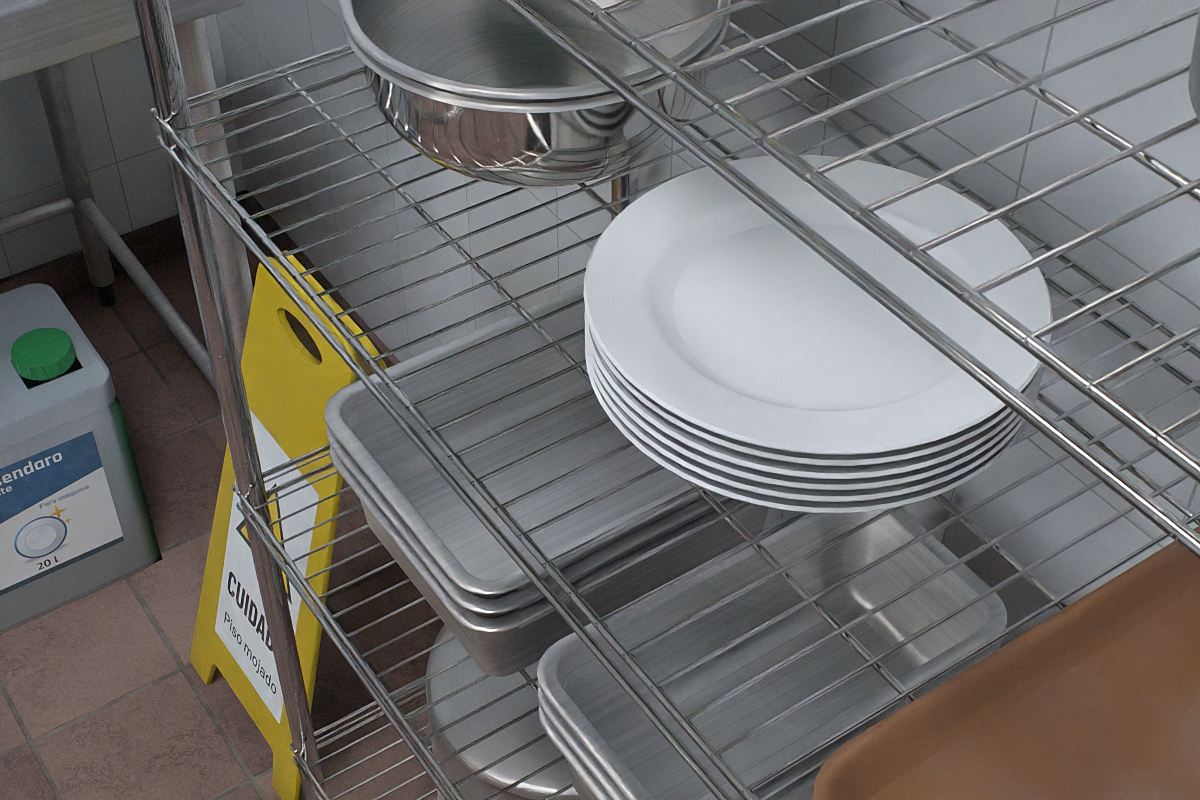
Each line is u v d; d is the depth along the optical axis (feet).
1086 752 2.627
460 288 6.896
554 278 6.078
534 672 5.134
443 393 3.271
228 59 8.316
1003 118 3.729
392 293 3.496
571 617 2.955
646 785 3.970
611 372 3.060
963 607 2.871
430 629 7.013
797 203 3.391
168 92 3.909
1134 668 2.748
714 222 3.348
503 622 4.103
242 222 8.991
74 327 6.909
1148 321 3.438
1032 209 3.767
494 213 6.303
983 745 2.637
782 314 3.169
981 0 2.054
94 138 8.210
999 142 3.772
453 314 7.080
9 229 7.959
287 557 4.696
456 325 3.421
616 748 4.047
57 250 8.464
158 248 8.771
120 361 8.251
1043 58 3.550
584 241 3.624
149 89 8.228
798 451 2.835
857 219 1.739
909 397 2.965
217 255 4.287
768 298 3.204
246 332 5.888
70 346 6.570
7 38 5.029
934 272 1.669
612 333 3.056
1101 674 2.739
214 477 7.665
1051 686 2.722
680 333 3.128
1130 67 3.354
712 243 3.328
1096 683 2.726
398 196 7.080
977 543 4.470
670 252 3.273
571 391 4.958
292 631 5.342
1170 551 2.875
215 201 3.861
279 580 5.149
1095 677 2.735
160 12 3.774
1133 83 3.364
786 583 4.226
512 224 6.203
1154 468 3.763
